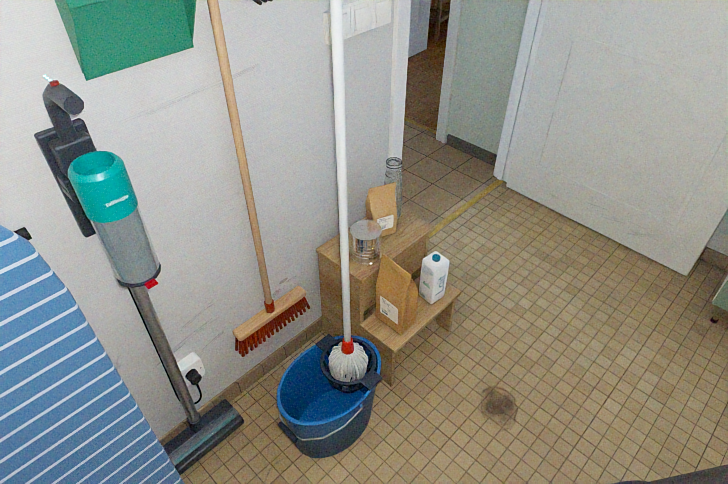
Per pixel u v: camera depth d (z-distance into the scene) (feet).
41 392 3.582
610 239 8.022
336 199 5.609
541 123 7.923
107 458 4.192
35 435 3.665
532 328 6.697
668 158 6.774
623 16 6.365
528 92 7.835
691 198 6.800
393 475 5.265
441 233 8.129
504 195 8.890
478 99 9.147
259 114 4.261
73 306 3.526
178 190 4.029
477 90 9.068
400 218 6.031
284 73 4.249
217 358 5.403
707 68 5.971
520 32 7.976
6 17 2.706
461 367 6.245
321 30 4.320
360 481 5.216
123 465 4.338
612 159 7.352
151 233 4.035
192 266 4.521
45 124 3.094
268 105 4.286
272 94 4.261
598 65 6.871
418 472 5.285
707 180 6.549
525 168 8.547
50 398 3.646
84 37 2.967
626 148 7.126
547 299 7.078
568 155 7.841
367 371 5.384
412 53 13.420
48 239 3.447
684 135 6.497
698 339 6.564
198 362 5.022
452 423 5.698
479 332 6.648
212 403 5.654
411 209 8.593
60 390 3.680
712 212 6.688
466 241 7.986
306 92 4.531
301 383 5.514
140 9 3.119
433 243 7.953
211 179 4.216
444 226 8.259
